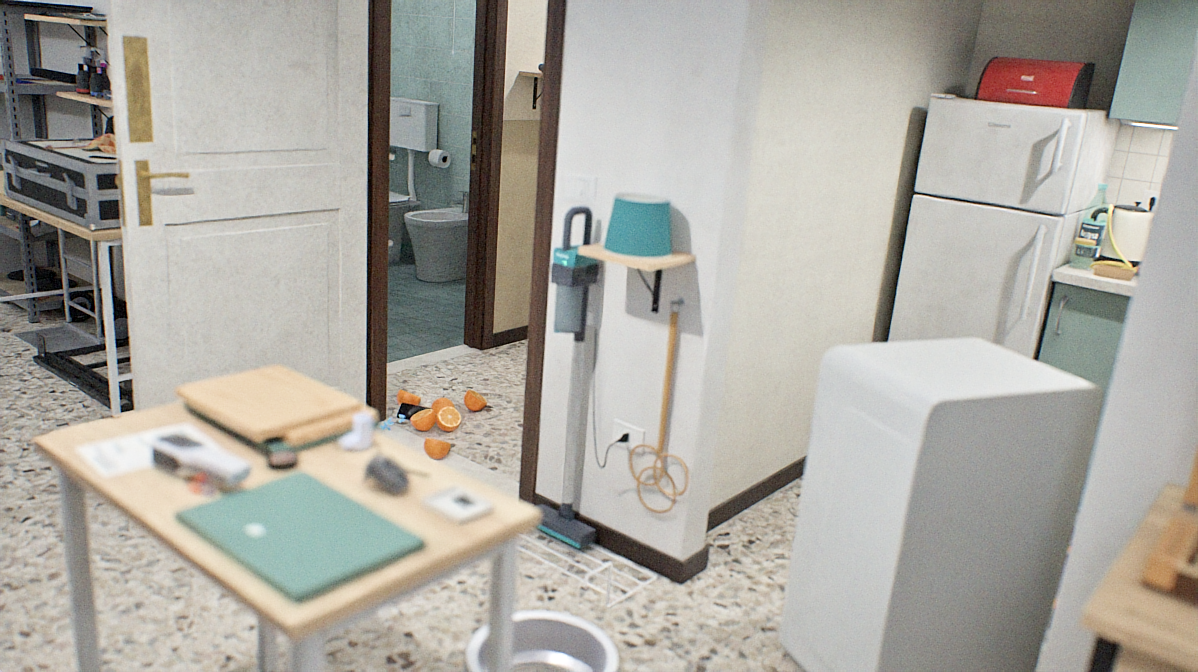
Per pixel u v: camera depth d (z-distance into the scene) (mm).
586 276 2793
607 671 2139
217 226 3090
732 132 2502
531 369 3116
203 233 3059
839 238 3466
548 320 3047
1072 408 2173
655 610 2740
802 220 3208
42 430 3567
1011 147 3426
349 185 3432
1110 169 3779
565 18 2777
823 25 2991
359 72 3347
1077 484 2262
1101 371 3415
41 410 3740
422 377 4431
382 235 3663
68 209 3576
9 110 4428
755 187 2915
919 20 3532
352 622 1425
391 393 4206
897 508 2092
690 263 2658
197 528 1505
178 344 3088
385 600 1467
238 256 3169
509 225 4820
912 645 2207
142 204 2873
